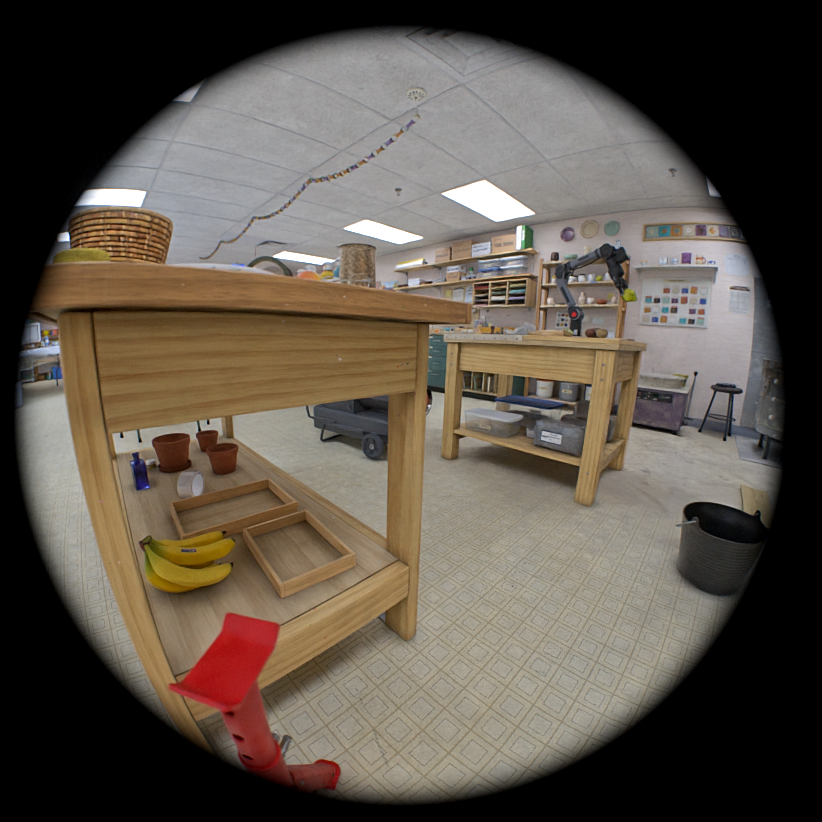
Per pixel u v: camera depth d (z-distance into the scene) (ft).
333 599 2.265
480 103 6.250
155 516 3.149
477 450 8.013
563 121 6.521
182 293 1.074
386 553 2.794
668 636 2.697
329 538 2.876
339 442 8.358
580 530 4.625
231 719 0.858
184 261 21.212
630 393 6.502
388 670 2.546
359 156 8.752
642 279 11.282
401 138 7.814
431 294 18.435
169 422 1.310
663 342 11.128
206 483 3.967
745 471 6.643
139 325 1.173
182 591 2.183
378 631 2.940
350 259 2.329
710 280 9.668
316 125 7.187
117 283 0.932
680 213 9.922
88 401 1.092
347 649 2.732
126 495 3.516
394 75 5.477
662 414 9.836
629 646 2.663
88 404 1.094
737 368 9.526
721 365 9.889
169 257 19.776
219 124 6.755
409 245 18.205
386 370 2.100
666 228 10.331
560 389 13.262
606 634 2.830
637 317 11.626
